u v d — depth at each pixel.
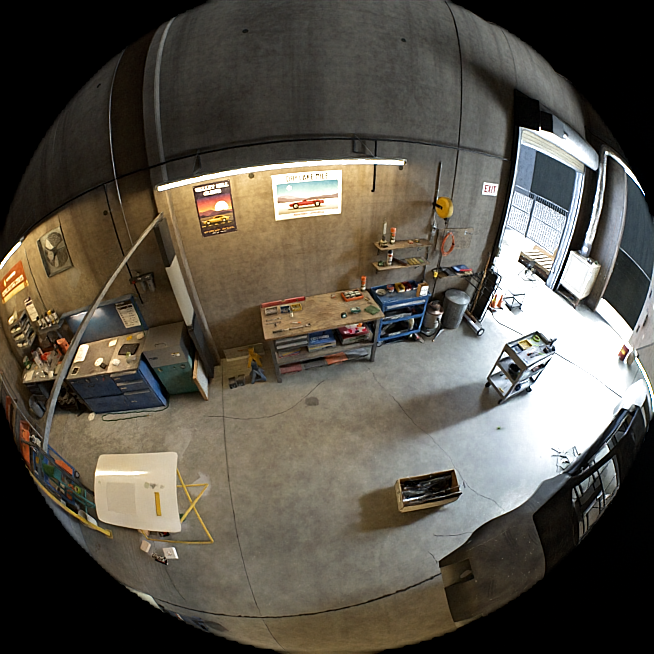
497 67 2.124
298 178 2.807
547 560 0.818
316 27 1.662
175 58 1.471
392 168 2.999
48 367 2.565
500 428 2.998
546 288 5.726
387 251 3.740
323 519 2.311
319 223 3.221
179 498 2.344
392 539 2.095
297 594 1.609
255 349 4.116
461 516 2.187
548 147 3.082
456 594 1.096
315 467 2.792
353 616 1.367
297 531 2.198
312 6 1.401
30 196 1.452
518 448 2.717
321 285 3.787
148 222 2.553
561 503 1.242
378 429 3.164
